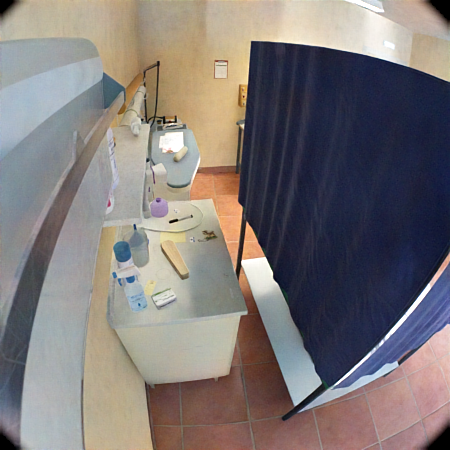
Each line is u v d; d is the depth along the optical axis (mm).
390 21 2597
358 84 545
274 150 1130
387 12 2236
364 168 602
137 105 1745
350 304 707
